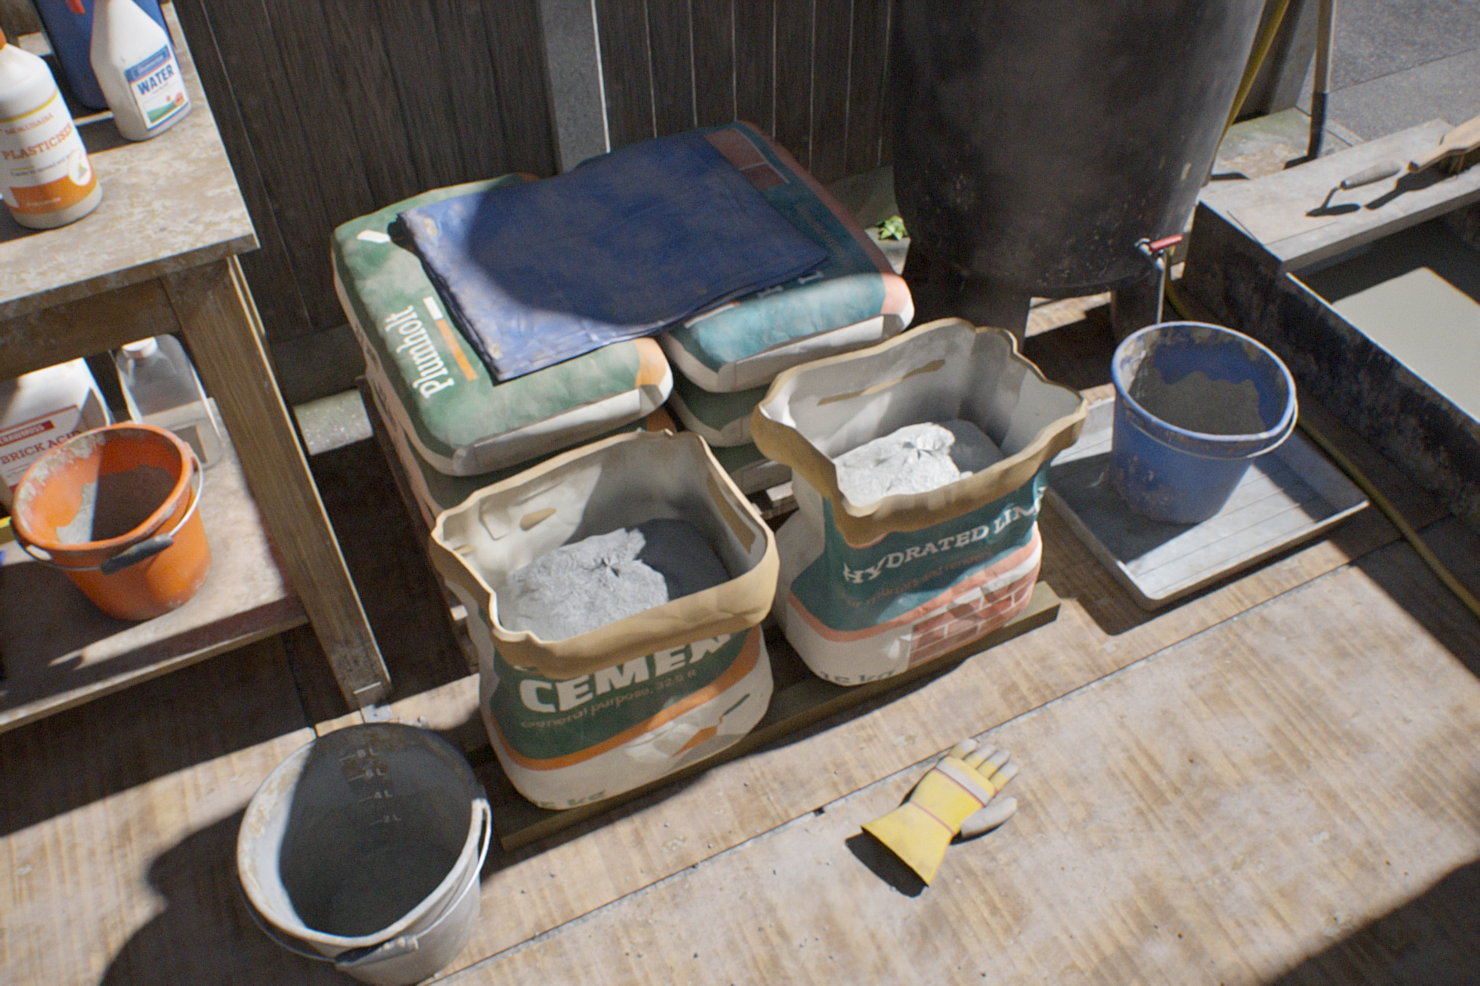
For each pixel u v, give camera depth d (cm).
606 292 177.1
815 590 171.9
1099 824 171.5
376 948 138.0
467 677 190.4
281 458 149.4
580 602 151.5
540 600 151.8
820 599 171.1
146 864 169.5
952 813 170.3
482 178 220.2
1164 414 218.3
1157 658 191.3
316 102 197.5
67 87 147.4
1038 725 182.8
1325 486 211.4
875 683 183.4
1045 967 157.8
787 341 174.9
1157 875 166.1
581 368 166.4
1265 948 158.9
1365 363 215.0
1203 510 205.4
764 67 230.9
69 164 123.9
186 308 130.7
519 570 158.3
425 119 207.8
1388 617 195.2
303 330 224.0
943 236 207.4
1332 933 160.0
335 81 196.3
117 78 132.4
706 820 173.1
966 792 172.7
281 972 158.9
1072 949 159.4
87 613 169.5
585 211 191.5
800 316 174.4
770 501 196.1
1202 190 262.7
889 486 165.2
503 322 171.7
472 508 152.0
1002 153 188.2
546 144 221.0
